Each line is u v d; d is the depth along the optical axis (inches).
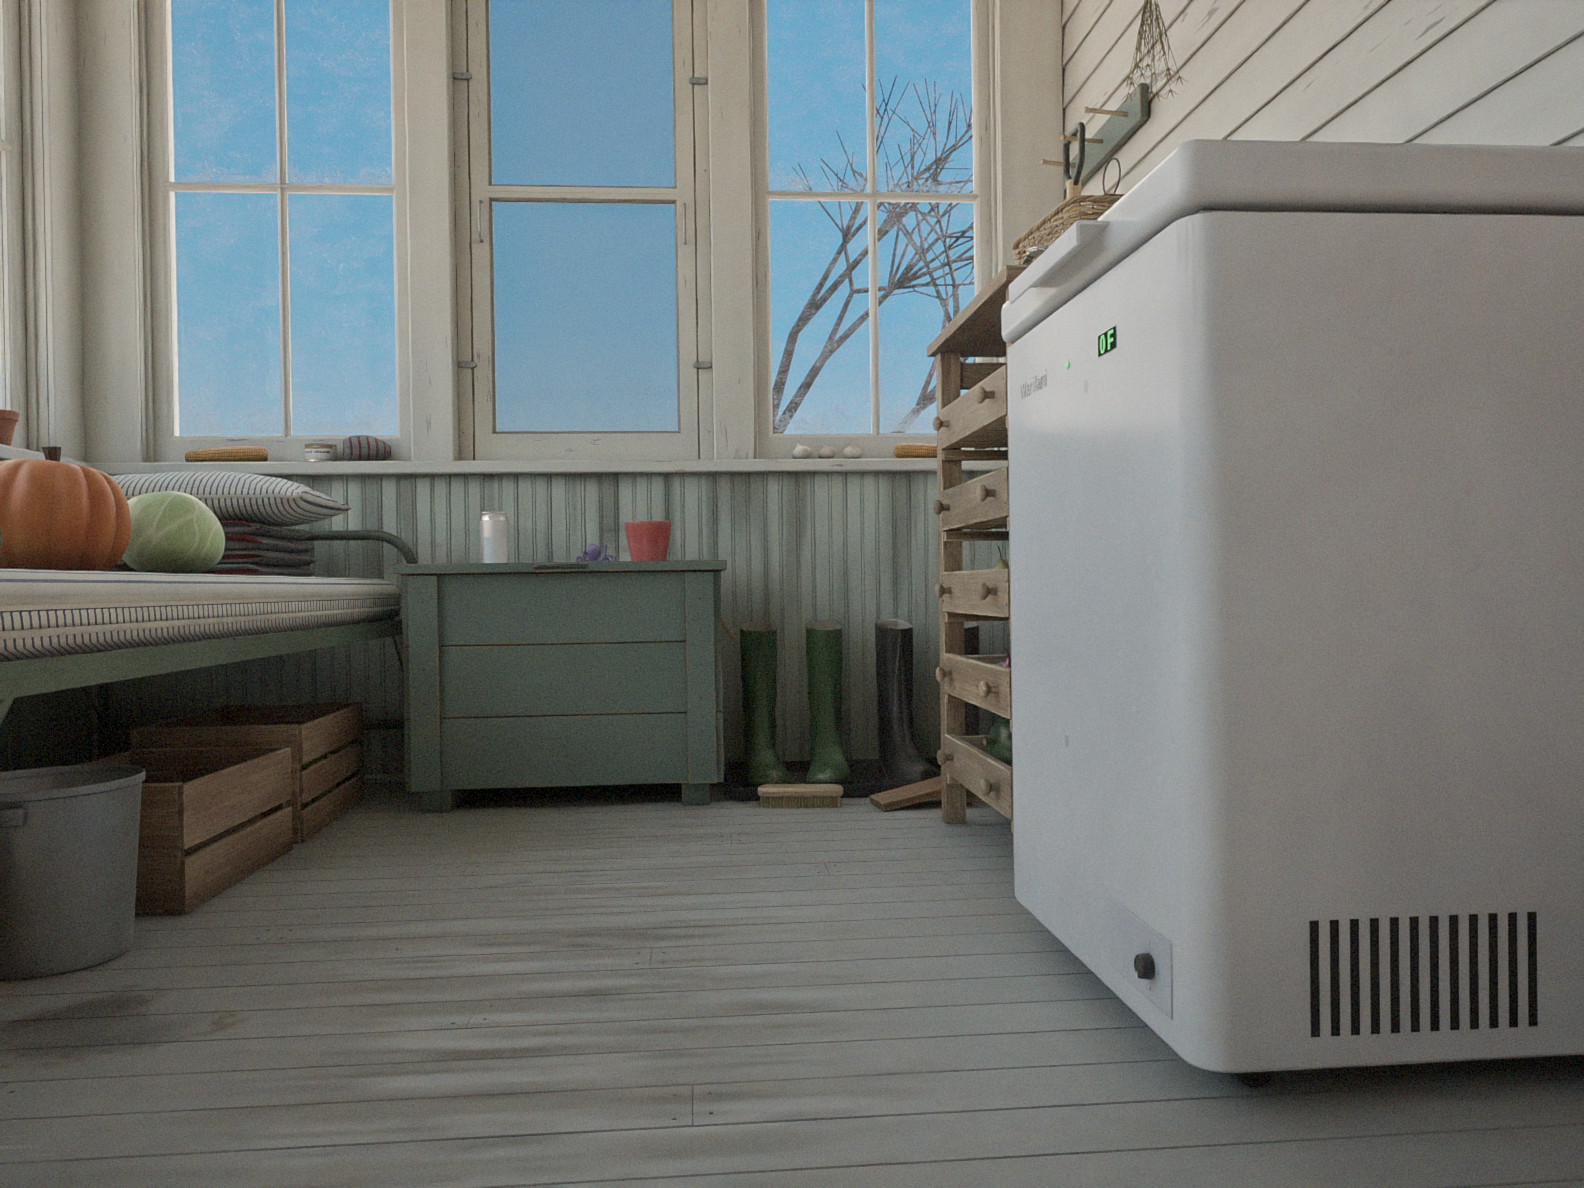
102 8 107.20
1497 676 38.89
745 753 106.22
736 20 112.21
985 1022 47.27
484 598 93.39
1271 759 38.23
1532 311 38.90
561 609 93.92
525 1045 45.60
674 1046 45.28
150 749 79.55
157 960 56.89
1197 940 38.55
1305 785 38.34
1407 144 38.64
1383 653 38.54
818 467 112.05
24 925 54.08
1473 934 38.85
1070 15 113.01
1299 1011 38.38
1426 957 38.74
